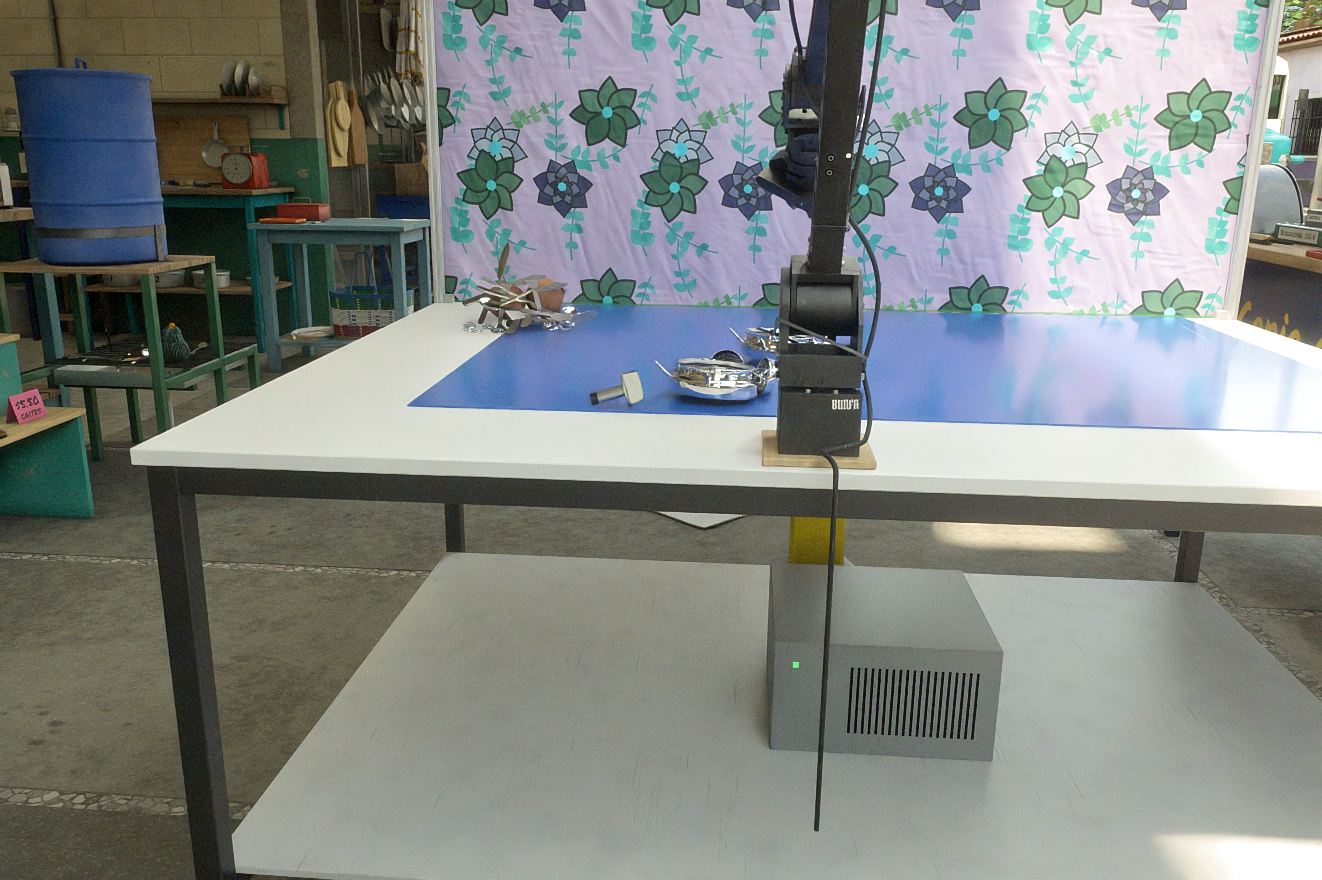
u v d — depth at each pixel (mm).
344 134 6275
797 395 1081
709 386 1317
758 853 1342
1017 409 1328
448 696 1721
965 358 1657
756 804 1443
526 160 2156
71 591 2674
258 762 1937
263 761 1940
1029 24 2010
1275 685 1782
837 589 1714
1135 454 1143
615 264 2193
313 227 5068
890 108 2071
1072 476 1063
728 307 2196
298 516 3234
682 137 2118
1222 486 1039
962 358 1657
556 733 1615
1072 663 1852
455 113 2144
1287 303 2475
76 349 5864
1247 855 1347
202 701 1216
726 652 1881
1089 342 1809
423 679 1776
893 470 1077
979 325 1979
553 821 1403
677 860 1328
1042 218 2096
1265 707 1710
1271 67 1969
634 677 1789
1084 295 2124
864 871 1311
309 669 2284
